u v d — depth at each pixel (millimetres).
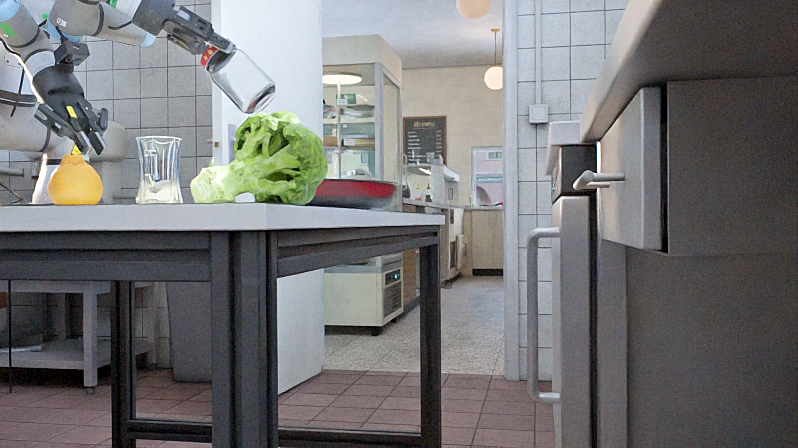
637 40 492
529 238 1225
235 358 617
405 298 5420
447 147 10177
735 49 517
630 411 1150
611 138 895
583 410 1166
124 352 1830
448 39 8670
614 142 860
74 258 645
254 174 920
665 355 1139
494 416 2681
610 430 1079
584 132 1022
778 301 1107
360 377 3380
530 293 1224
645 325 1145
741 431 1119
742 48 514
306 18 3313
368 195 1229
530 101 3274
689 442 1133
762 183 618
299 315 3221
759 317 1113
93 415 2734
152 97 3629
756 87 618
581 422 1166
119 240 626
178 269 615
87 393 3070
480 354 3937
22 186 3772
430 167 8231
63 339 3658
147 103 3633
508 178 3283
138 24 1245
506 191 3289
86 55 1253
